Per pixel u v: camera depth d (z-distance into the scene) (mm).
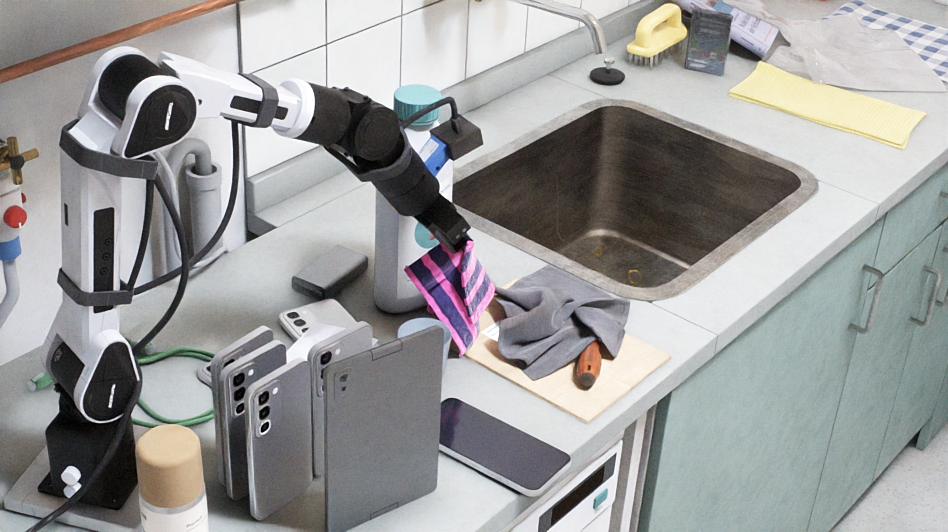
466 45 2065
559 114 2123
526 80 2206
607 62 2223
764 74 2283
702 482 1826
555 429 1461
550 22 2218
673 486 1744
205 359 1530
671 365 1571
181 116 1164
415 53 1971
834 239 1836
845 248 1922
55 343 1282
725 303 1688
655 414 1649
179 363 1526
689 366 1595
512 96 2170
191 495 1111
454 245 1516
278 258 1724
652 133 2141
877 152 2068
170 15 1548
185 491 1104
